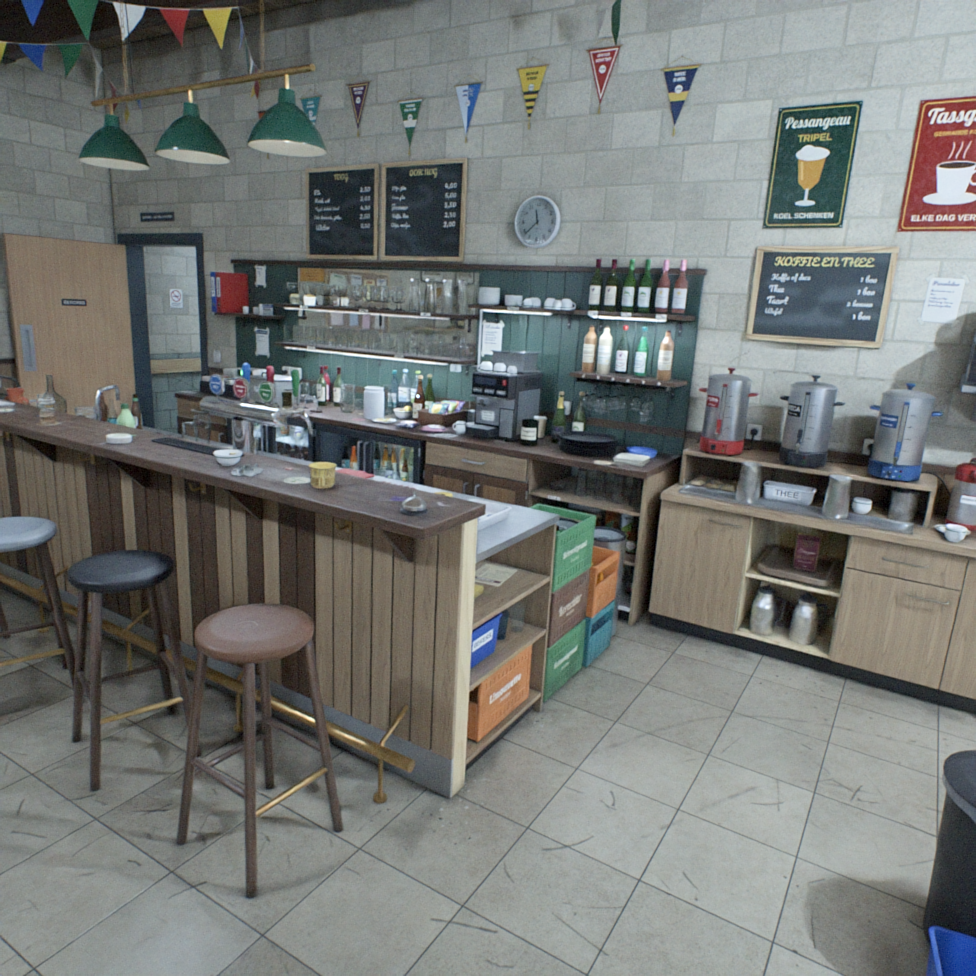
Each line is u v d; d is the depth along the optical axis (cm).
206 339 647.5
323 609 273.7
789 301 390.2
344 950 195.8
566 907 213.8
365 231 531.6
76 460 346.3
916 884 229.8
